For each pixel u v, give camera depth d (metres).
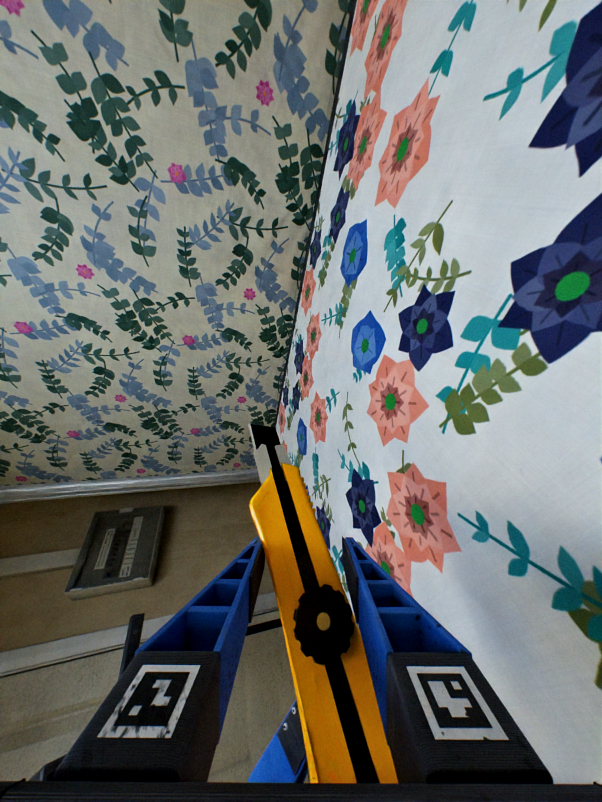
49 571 0.985
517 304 0.170
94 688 0.797
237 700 0.842
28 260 0.504
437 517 0.230
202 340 0.685
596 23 0.135
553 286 0.151
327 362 0.474
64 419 0.735
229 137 0.463
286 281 0.641
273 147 0.485
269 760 0.145
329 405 0.463
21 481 0.837
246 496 1.386
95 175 0.454
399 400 0.281
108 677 0.819
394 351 0.290
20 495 0.822
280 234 0.576
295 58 0.424
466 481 0.203
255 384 0.814
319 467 0.505
